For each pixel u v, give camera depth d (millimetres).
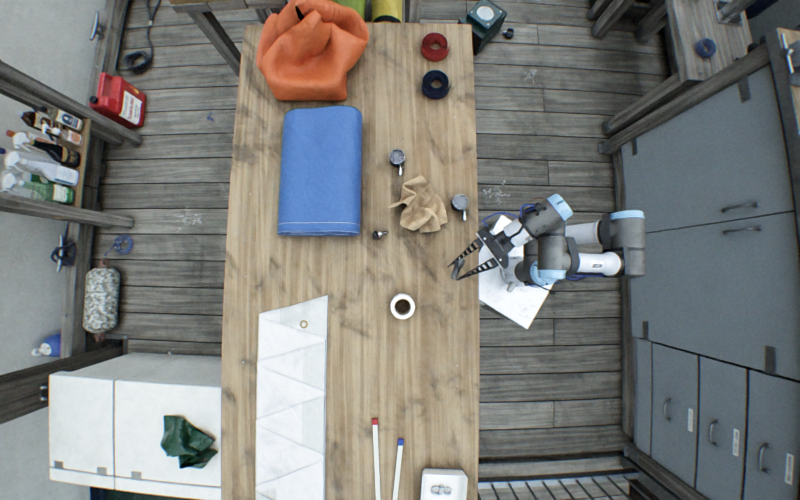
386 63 861
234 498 755
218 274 1585
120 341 1582
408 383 782
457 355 789
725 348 968
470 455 765
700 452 1022
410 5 853
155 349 1550
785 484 729
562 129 1655
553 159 1640
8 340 1344
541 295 950
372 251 813
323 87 777
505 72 1685
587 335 1555
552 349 1549
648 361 1317
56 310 1599
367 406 777
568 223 1607
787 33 749
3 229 1332
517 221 555
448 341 792
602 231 615
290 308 799
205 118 1663
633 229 564
